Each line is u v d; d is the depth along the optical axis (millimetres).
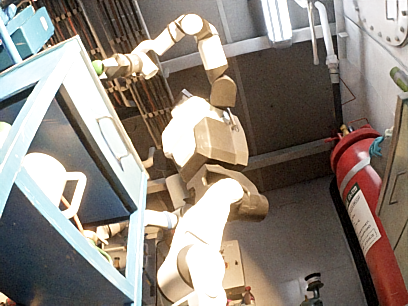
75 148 650
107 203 774
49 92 496
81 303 634
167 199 3195
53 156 661
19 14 1034
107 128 733
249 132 2685
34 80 541
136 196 818
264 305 2364
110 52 2129
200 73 2297
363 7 1481
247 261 2711
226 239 2938
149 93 2381
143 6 1926
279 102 2502
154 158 1488
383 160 1165
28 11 1104
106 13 1744
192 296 727
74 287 573
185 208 1351
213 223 967
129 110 2469
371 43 1601
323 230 2701
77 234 491
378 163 1197
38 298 629
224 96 1222
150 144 2711
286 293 2384
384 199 1093
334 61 1849
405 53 1246
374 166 1240
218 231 959
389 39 1316
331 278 2348
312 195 3010
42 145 638
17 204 393
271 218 2966
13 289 604
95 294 595
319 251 2566
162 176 2973
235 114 2559
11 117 582
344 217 2691
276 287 2451
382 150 1175
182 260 784
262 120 2613
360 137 1626
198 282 734
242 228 2978
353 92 2148
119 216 810
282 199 3085
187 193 1425
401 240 958
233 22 2043
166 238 2678
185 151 1208
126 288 607
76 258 491
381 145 1185
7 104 619
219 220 980
